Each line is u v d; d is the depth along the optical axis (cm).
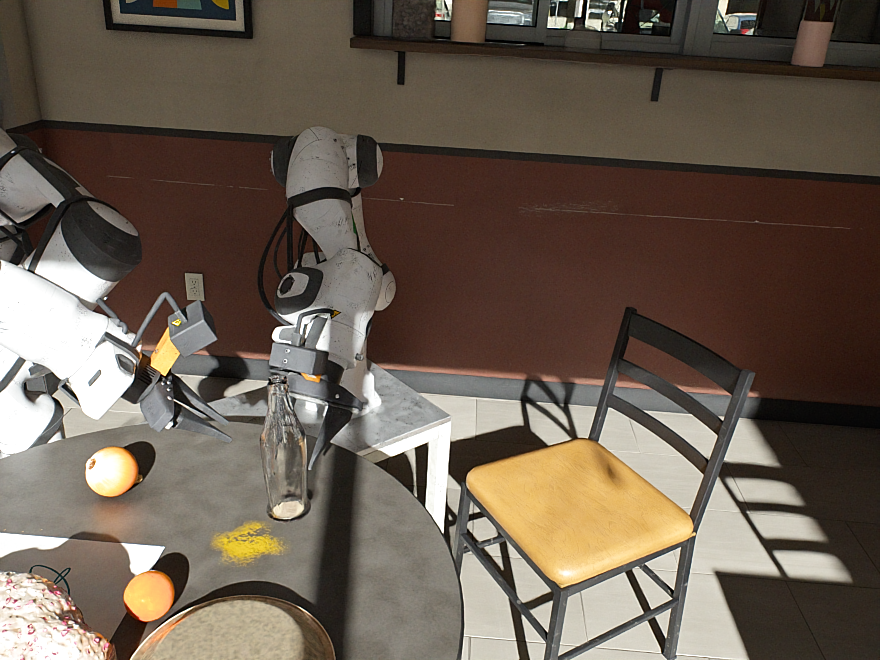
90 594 98.7
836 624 200.8
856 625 200.8
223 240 281.2
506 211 270.0
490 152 261.5
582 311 284.6
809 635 196.5
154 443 131.5
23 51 252.3
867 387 290.8
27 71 255.3
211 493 119.7
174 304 87.2
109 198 276.9
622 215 268.1
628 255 274.2
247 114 261.0
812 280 274.1
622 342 184.4
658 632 194.5
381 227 275.4
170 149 267.9
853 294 275.4
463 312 287.7
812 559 224.1
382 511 117.9
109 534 109.6
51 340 81.0
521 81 251.0
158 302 86.3
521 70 249.6
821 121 250.7
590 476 177.0
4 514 112.3
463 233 274.5
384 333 293.5
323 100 257.5
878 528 239.6
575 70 248.6
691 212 266.2
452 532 226.1
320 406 179.3
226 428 137.2
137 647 91.5
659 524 163.2
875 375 288.5
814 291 275.8
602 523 161.5
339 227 129.3
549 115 255.1
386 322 291.4
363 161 141.9
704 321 283.3
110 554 105.7
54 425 134.3
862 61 245.0
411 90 254.4
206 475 123.9
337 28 247.5
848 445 285.1
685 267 274.9
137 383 88.1
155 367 89.8
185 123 263.6
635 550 156.7
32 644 77.3
